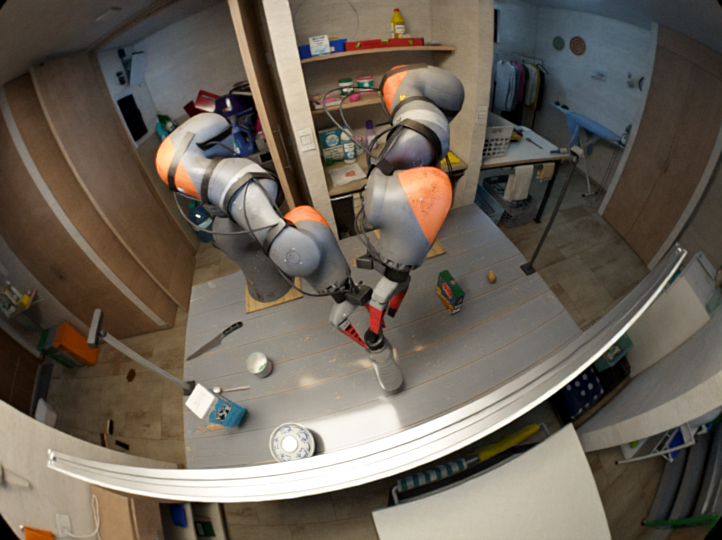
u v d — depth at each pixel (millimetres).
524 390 272
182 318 2005
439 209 444
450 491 558
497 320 950
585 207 2411
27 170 589
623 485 660
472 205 1433
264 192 516
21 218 715
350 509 1022
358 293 558
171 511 690
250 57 913
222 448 709
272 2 670
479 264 1146
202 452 692
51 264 1057
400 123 493
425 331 966
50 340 1277
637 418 532
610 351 1254
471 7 835
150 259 1664
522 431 671
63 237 996
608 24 1247
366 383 859
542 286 1017
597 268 1840
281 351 970
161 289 1910
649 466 637
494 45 2610
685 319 699
